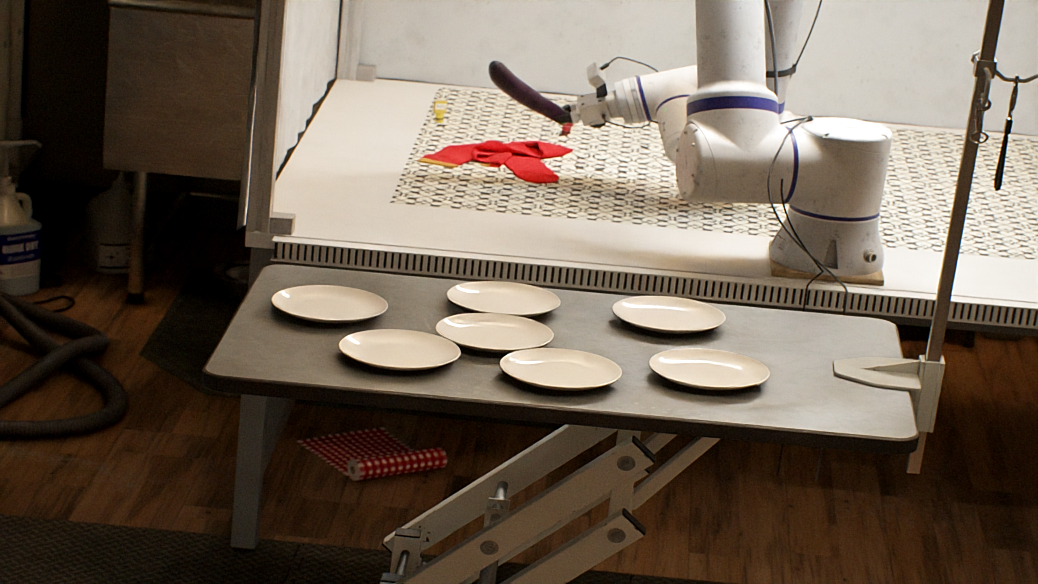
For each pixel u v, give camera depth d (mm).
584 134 5616
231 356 3701
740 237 4955
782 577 5108
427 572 3865
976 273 4849
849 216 4701
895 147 5720
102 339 5952
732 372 3780
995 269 4883
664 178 5320
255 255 4770
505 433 5741
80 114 6947
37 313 6149
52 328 6171
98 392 5789
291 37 5096
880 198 4733
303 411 5774
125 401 5660
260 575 4906
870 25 5860
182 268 6688
